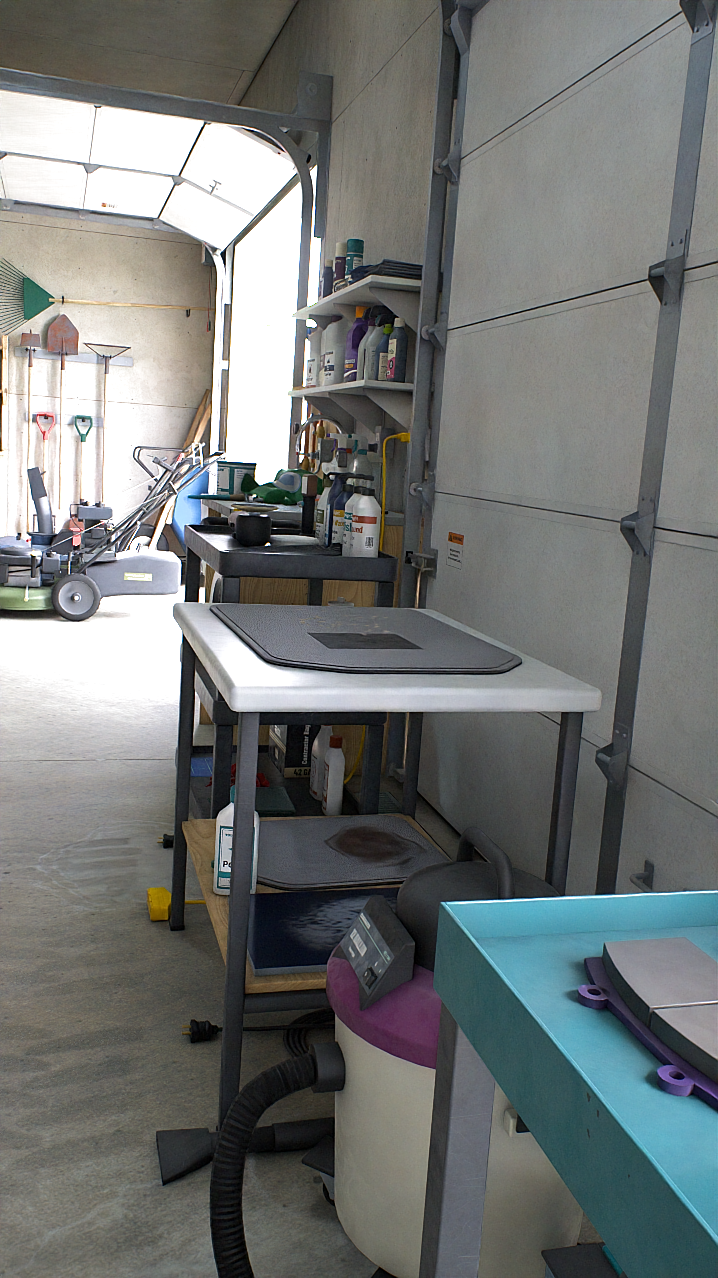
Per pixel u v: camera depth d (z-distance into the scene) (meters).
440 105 3.366
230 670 1.711
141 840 3.016
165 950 2.383
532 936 0.640
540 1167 1.338
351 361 3.995
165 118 5.184
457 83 3.370
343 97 4.880
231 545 2.895
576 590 2.512
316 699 1.635
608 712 2.358
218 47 6.620
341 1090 1.434
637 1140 0.418
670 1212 0.392
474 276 3.166
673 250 2.144
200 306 8.546
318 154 5.125
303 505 3.186
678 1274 0.387
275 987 1.742
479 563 3.085
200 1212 1.592
